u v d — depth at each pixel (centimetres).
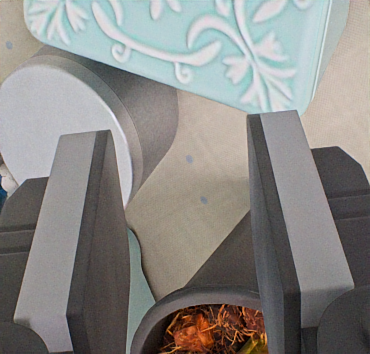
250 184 10.0
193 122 36.6
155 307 27.7
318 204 7.5
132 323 41.2
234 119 35.3
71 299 6.6
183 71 26.7
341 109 32.4
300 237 7.0
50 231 7.6
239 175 36.7
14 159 35.4
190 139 37.2
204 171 37.8
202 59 26.1
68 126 32.7
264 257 8.4
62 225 7.6
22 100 33.1
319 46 24.4
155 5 25.9
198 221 39.6
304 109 25.7
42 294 6.7
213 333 30.0
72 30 28.1
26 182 9.3
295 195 7.7
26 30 38.3
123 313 9.3
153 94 33.8
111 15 27.0
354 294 6.1
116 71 32.5
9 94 33.3
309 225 7.2
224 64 25.9
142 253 43.1
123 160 32.3
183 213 40.0
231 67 25.8
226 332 28.6
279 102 25.5
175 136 37.6
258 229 9.1
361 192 8.4
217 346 30.8
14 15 38.2
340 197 8.4
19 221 8.5
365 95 31.5
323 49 25.2
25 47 39.0
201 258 41.1
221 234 39.5
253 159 8.9
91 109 31.6
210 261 30.1
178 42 26.3
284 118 9.1
